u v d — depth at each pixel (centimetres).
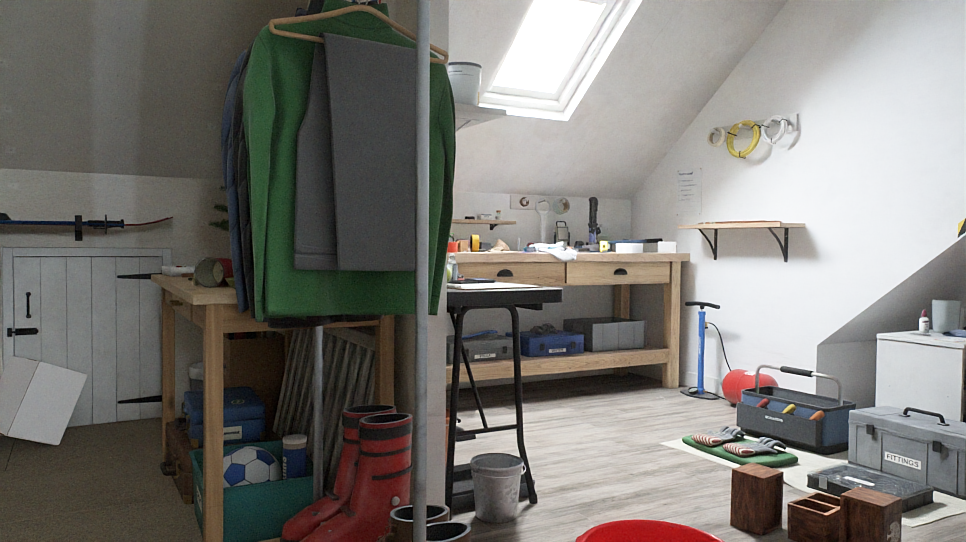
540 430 343.5
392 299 168.0
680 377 459.2
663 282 443.5
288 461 213.3
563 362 409.1
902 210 336.7
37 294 332.9
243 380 315.7
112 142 330.8
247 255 160.6
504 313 453.7
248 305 176.0
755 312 409.3
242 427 256.6
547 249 402.9
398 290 168.3
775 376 398.1
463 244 379.0
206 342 190.9
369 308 168.3
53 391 309.6
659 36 381.5
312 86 154.9
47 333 335.4
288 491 209.9
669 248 448.0
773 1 386.6
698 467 289.4
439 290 175.1
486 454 243.5
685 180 454.8
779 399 326.4
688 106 436.1
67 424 340.9
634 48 383.0
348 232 155.8
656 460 298.0
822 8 371.6
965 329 344.0
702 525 229.8
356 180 156.3
